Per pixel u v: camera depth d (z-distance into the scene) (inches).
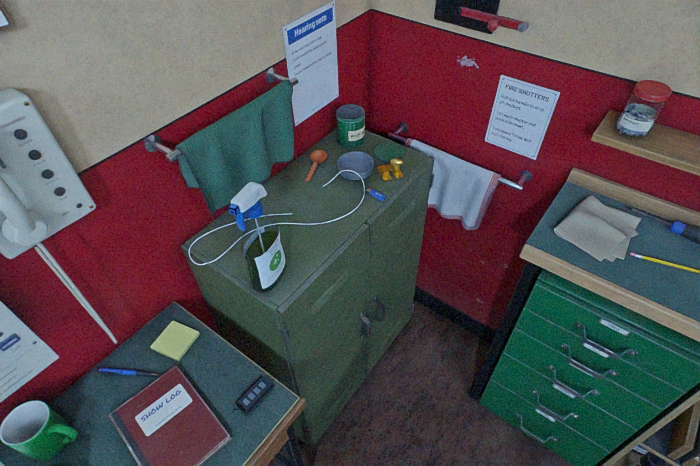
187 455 34.17
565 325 44.86
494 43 43.80
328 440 64.07
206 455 34.14
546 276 44.07
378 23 50.26
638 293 37.83
